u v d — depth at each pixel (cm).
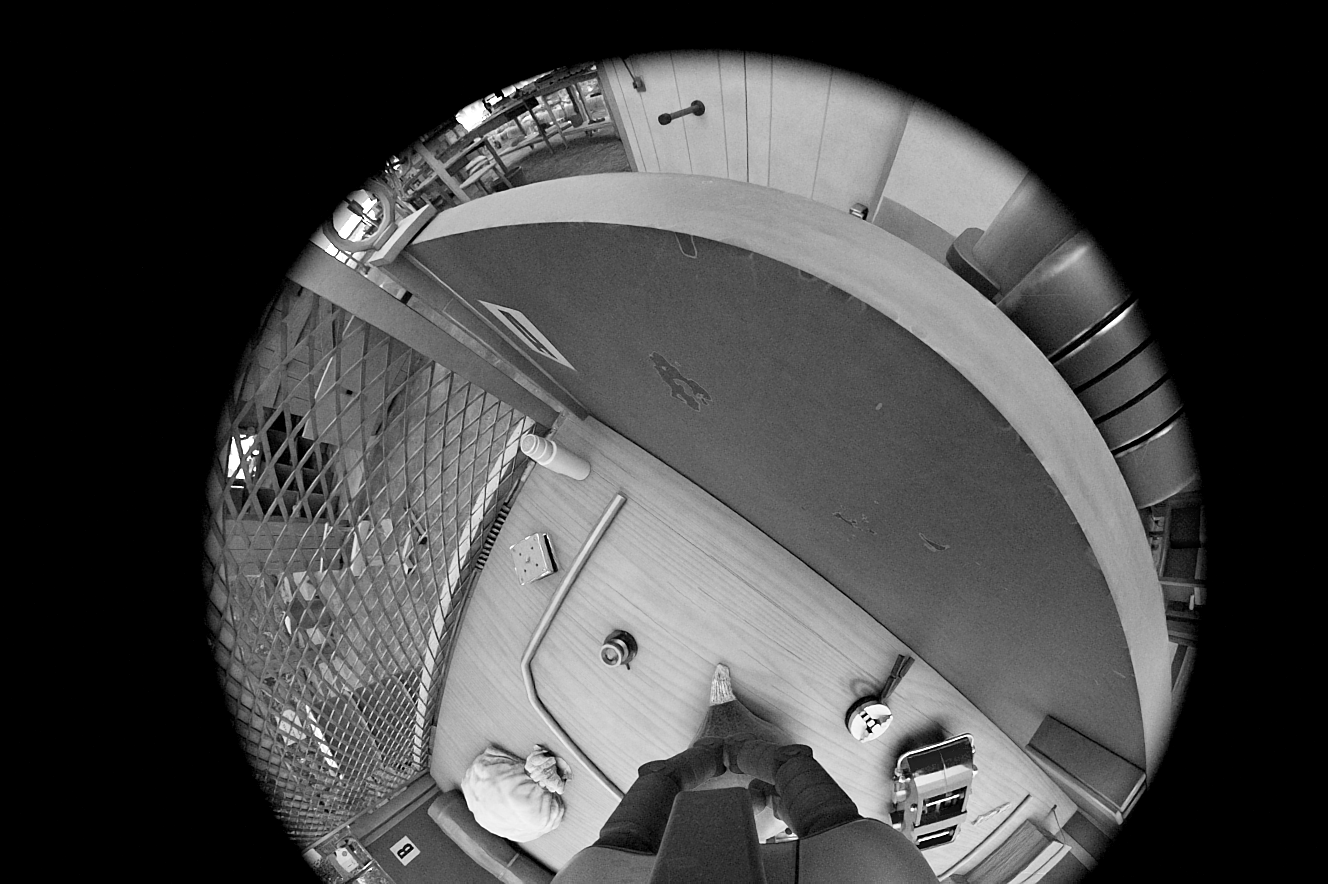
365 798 21.4
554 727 35.5
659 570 34.1
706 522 33.3
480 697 39.2
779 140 30.4
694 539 33.5
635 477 34.3
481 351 101.4
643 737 35.0
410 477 109.1
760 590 32.7
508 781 31.6
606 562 35.0
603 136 94.6
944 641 14.5
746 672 33.0
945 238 33.5
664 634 34.2
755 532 32.6
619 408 19.5
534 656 36.9
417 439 108.2
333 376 8.3
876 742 30.8
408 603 110.0
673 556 33.9
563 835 38.3
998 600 5.6
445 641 38.0
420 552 107.4
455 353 16.5
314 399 7.0
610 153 92.7
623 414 20.9
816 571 32.5
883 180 28.0
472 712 39.8
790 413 6.4
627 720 35.2
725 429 10.5
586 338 9.1
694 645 33.8
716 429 11.2
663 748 34.6
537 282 5.9
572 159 97.9
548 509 36.1
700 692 33.8
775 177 46.2
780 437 8.1
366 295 6.2
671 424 15.0
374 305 7.3
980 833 26.4
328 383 8.2
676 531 33.8
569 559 35.7
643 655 34.6
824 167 35.0
